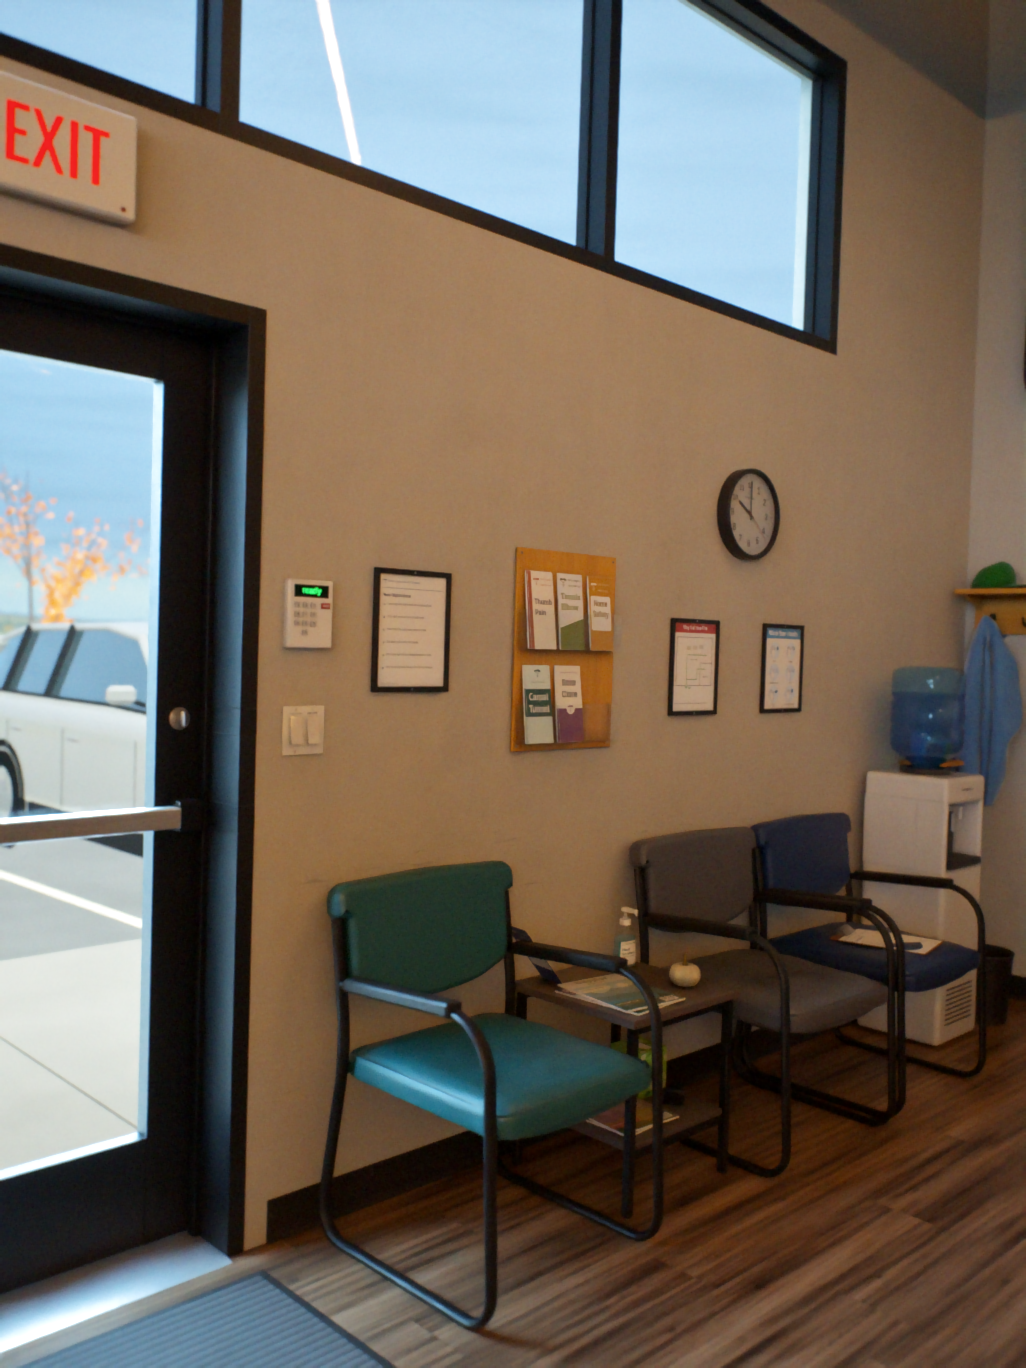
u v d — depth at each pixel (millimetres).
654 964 3751
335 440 2834
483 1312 2413
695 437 3790
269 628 2729
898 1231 2935
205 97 2641
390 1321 2480
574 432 3403
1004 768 4875
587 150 3504
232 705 2702
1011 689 4894
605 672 3515
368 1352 2360
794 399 4168
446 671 3085
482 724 3200
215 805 2755
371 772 2948
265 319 2685
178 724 2739
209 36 2629
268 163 2679
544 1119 2506
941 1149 3433
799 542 4225
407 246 2961
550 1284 2643
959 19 4891
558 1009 3452
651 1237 2817
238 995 2705
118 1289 2561
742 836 3854
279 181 2701
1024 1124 3637
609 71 3453
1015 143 4994
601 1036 3588
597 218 3485
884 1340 2465
